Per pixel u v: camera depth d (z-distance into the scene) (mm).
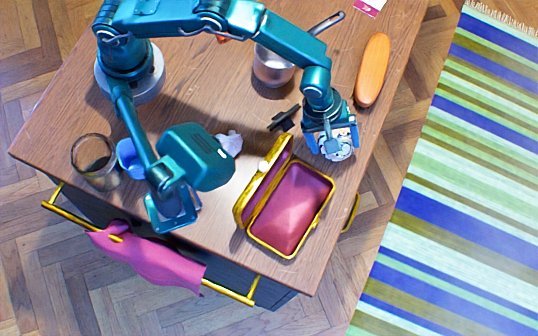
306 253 1048
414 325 1895
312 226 1042
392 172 2091
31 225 1900
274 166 1065
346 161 1119
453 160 2126
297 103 1115
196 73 1157
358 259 1965
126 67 1019
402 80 2233
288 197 1079
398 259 1972
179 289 1875
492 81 2269
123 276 1872
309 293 1023
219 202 1067
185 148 601
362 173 1113
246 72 1167
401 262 1970
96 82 1130
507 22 2391
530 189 2114
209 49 1179
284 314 1877
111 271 1873
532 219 2071
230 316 1859
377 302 1913
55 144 1076
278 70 1081
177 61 1163
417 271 1963
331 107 962
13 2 2206
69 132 1088
